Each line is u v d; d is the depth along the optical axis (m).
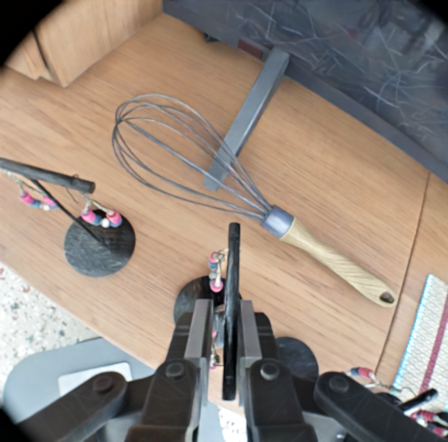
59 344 0.741
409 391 0.218
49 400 0.459
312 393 0.070
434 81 0.159
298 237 0.211
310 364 0.207
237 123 0.220
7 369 0.679
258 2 0.173
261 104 0.213
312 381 0.074
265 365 0.071
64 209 0.139
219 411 0.780
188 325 0.098
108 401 0.058
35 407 0.447
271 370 0.070
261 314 0.107
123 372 0.500
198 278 0.210
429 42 0.140
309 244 0.215
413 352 0.231
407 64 0.160
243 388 0.081
